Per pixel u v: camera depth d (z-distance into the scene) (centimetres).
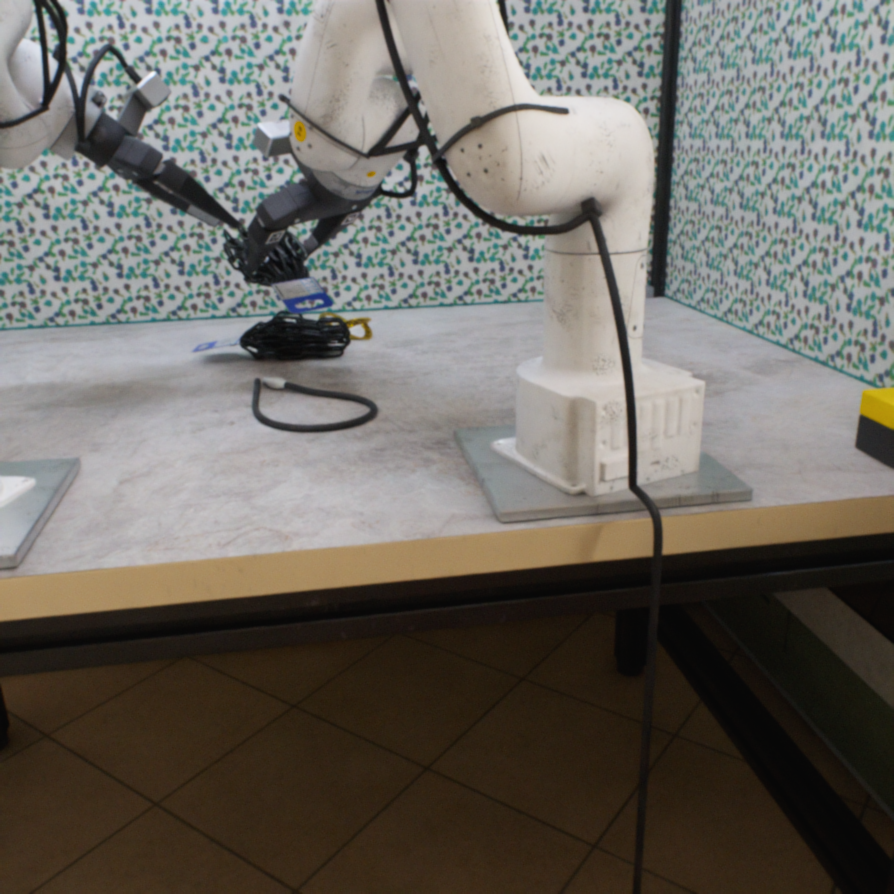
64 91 86.4
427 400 96.3
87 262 135.9
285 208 89.3
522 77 57.8
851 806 137.7
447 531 64.6
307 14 129.8
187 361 115.6
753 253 120.6
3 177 130.2
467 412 91.8
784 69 109.6
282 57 131.1
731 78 122.8
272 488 73.2
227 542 63.7
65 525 67.1
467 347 119.5
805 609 134.8
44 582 59.9
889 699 116.1
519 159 57.9
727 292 128.9
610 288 59.6
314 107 77.8
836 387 97.4
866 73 94.2
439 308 146.3
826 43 100.7
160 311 140.1
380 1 62.0
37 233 133.4
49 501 69.0
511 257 146.6
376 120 81.2
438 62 58.6
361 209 99.8
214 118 132.3
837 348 103.2
